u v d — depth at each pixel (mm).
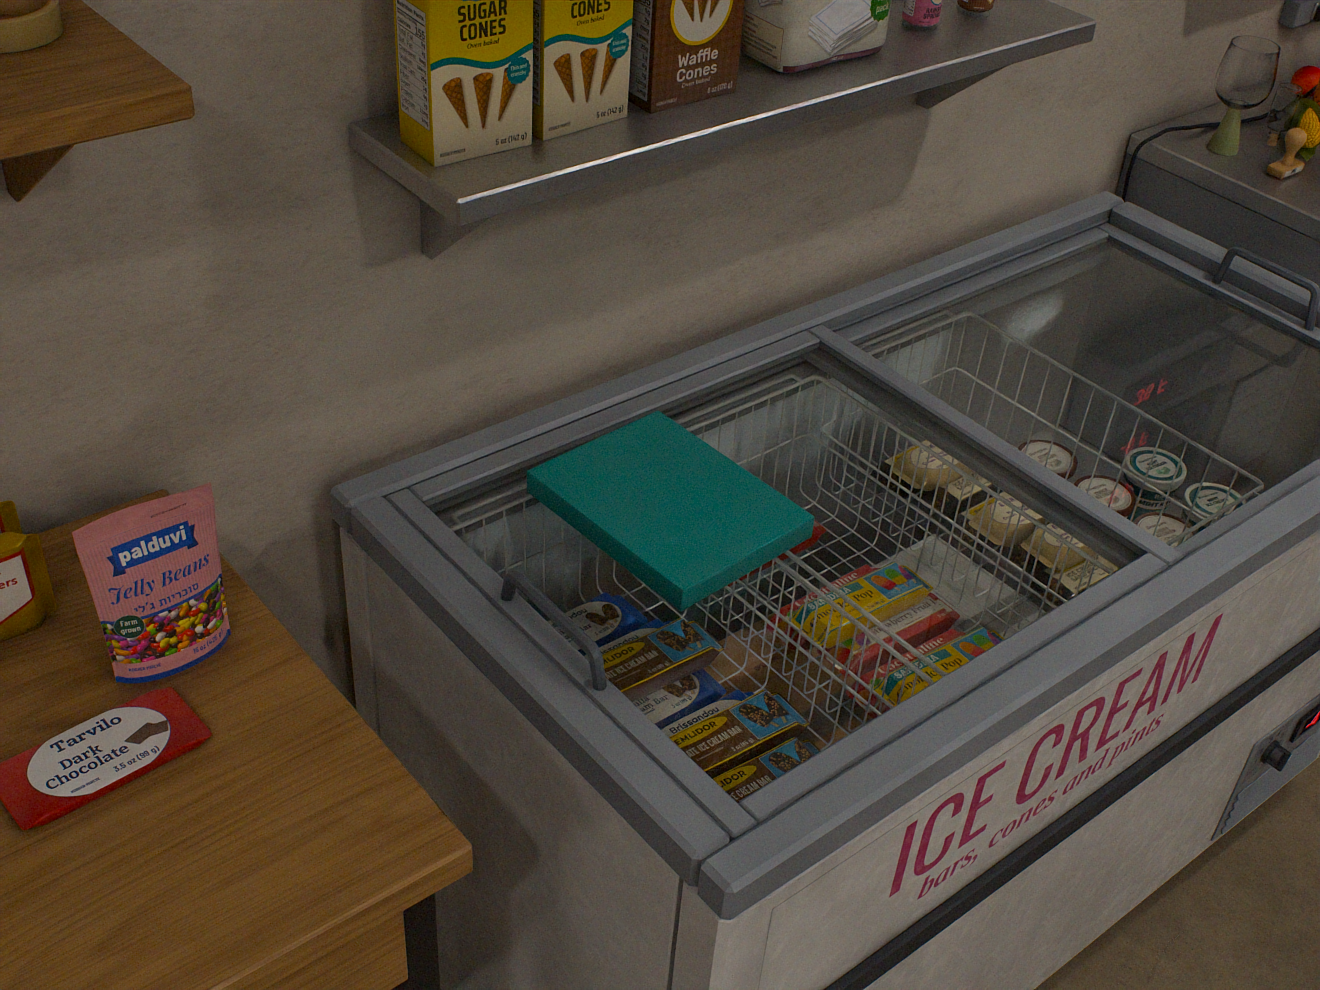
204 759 1256
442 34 1338
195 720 1282
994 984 1936
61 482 1481
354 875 1173
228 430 1580
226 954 1109
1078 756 1672
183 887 1153
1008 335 2111
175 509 1262
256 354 1552
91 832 1188
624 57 1489
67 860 1165
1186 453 2387
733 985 1379
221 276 1476
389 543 1587
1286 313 2180
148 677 1318
